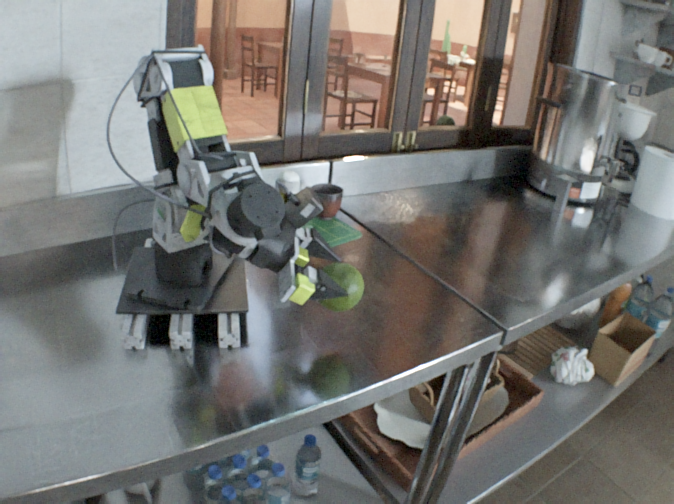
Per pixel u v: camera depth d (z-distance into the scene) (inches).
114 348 26.38
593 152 52.53
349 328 30.55
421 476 39.47
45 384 22.89
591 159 52.96
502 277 38.05
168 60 24.35
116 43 32.51
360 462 54.61
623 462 62.73
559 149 53.98
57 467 18.53
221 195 22.84
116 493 45.11
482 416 60.67
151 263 32.21
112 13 31.18
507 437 58.00
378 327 30.91
